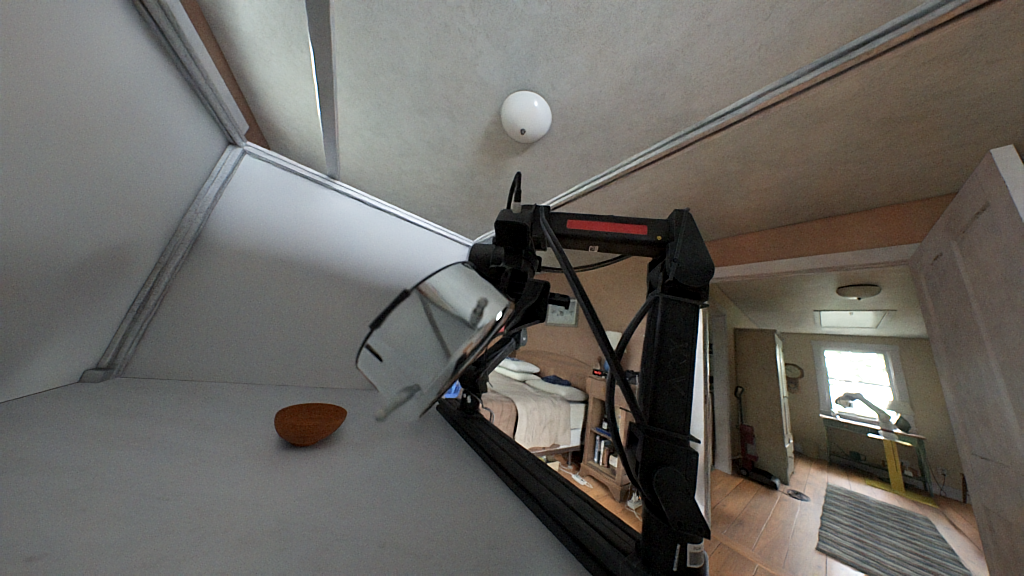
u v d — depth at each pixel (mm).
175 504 259
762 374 3076
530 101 1152
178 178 536
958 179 1142
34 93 285
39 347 382
